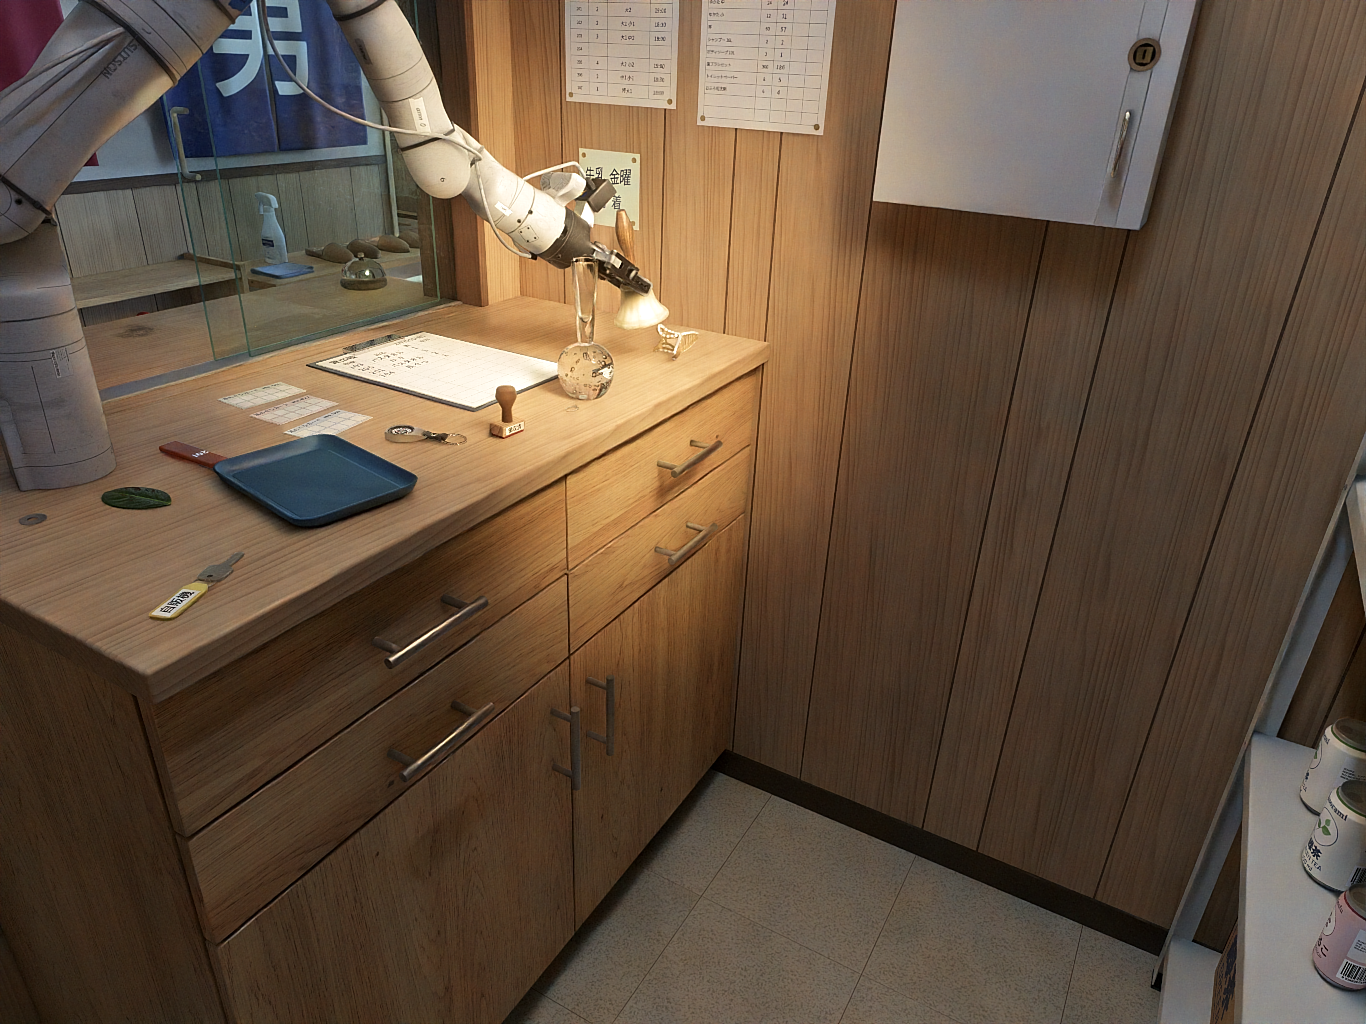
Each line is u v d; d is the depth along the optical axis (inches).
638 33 56.67
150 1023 39.75
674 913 64.28
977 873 67.59
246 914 33.62
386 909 40.86
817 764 71.53
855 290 55.99
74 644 28.41
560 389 50.22
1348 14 40.37
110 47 32.21
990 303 52.36
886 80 50.74
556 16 59.04
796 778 73.06
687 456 55.37
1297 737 52.87
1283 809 46.64
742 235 58.31
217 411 45.35
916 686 64.37
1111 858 61.78
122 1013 41.27
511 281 67.60
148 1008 39.10
